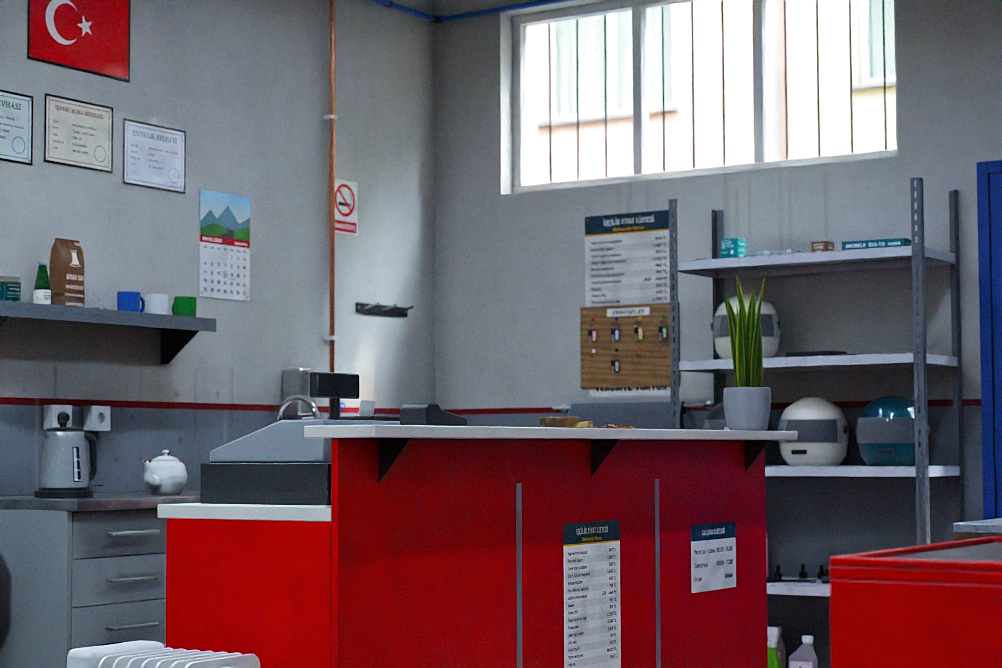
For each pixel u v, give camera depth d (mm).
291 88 7284
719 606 5543
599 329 7585
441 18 8071
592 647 4899
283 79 7245
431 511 4301
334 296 7384
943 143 6833
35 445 6090
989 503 6665
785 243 7162
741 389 5668
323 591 4017
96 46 6390
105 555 5567
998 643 2370
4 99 6030
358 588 4056
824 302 7061
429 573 4285
